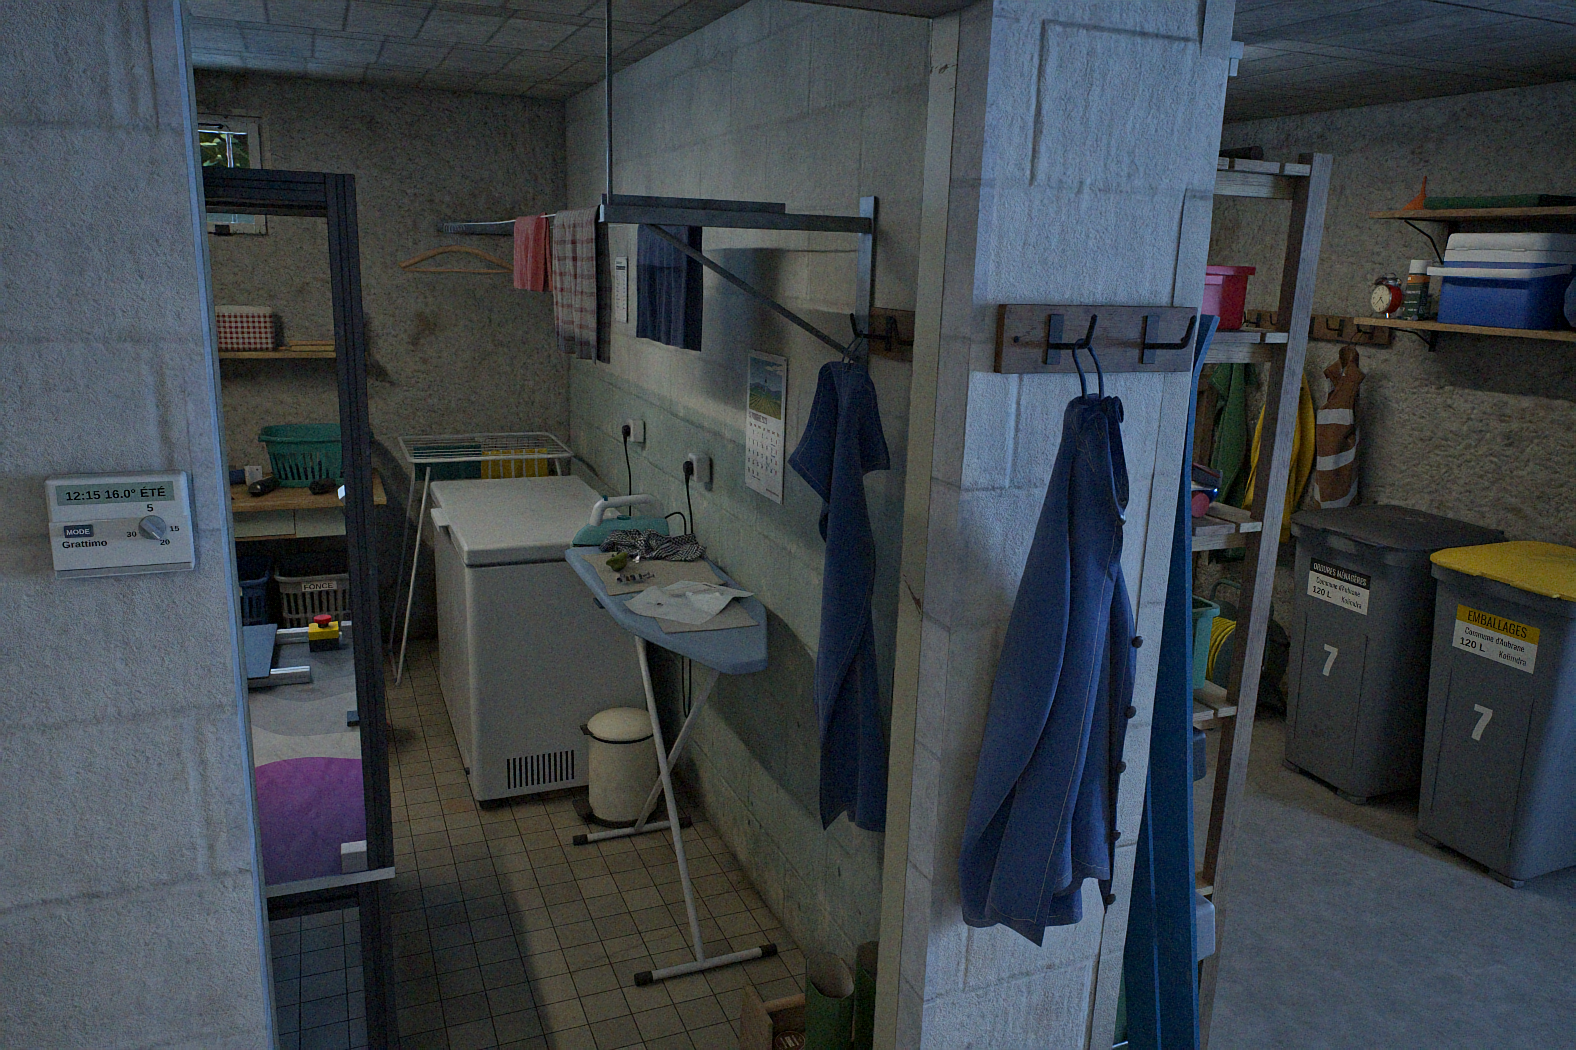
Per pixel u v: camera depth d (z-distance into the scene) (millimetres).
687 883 2804
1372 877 3256
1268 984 2751
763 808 2994
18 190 1038
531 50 3496
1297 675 3853
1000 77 1400
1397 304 3756
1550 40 2853
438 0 2822
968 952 1720
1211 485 2071
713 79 2990
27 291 1059
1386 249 4036
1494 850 3252
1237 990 2724
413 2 2855
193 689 1200
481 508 3729
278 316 4422
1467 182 3737
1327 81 3573
